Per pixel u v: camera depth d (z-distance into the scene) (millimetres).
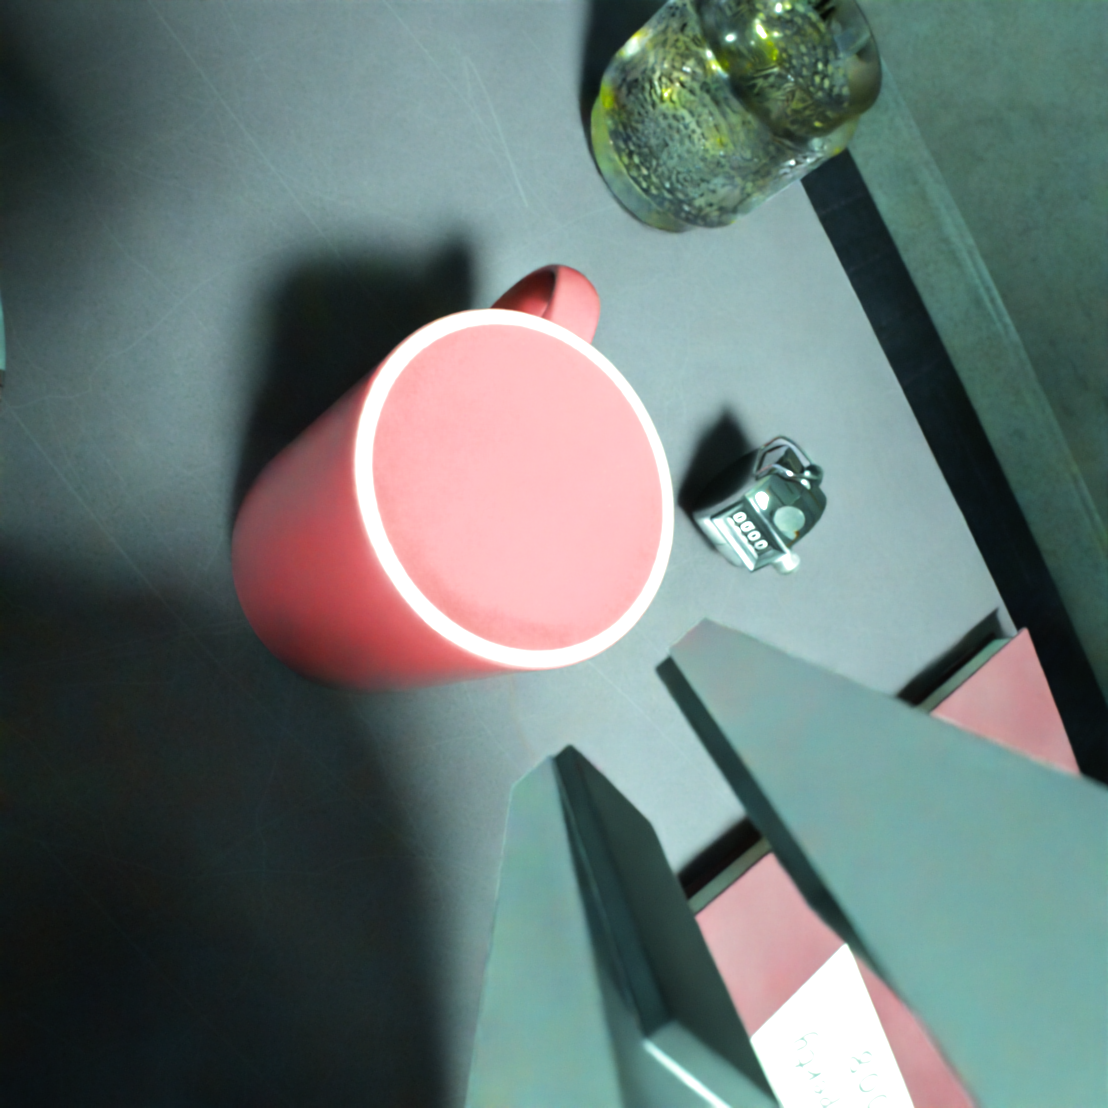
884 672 404
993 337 1967
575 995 50
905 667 412
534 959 56
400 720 284
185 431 266
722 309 391
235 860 252
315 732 270
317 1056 253
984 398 2041
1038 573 2092
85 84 267
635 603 217
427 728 288
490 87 347
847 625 397
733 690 65
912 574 426
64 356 252
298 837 262
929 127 1873
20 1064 216
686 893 326
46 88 260
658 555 223
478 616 196
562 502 213
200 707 254
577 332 236
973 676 406
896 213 1990
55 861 229
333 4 317
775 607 377
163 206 273
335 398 292
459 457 201
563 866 63
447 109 335
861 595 405
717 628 75
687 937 64
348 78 315
